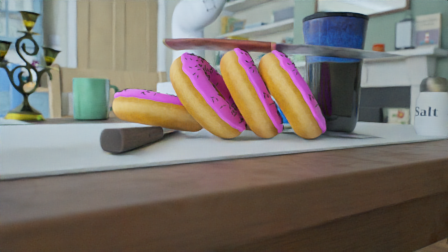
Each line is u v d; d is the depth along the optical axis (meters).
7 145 0.324
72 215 0.139
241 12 4.513
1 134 0.429
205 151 0.302
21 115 0.763
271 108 0.381
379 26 2.704
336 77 0.505
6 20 3.035
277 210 0.198
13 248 0.127
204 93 0.363
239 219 0.184
